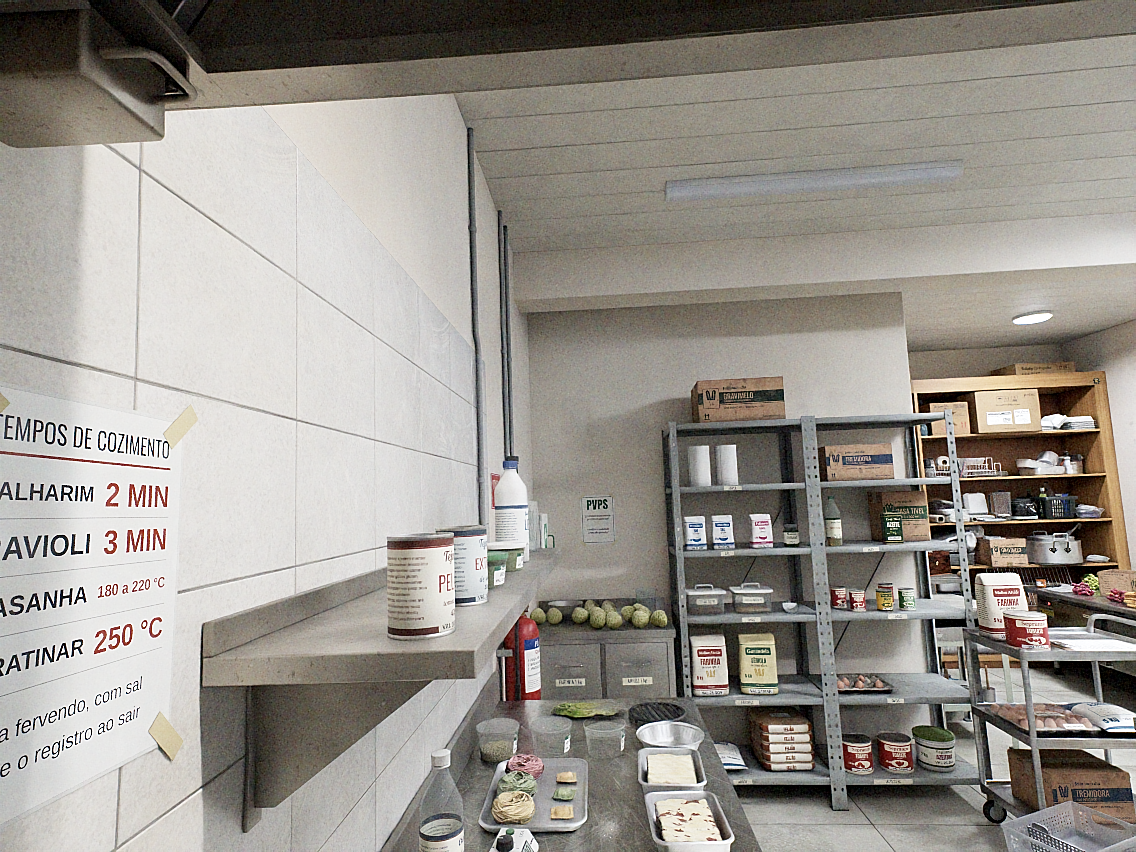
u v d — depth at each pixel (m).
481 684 2.047
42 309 0.488
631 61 0.475
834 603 3.425
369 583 1.081
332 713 0.735
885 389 3.798
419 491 1.445
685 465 3.823
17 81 0.379
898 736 3.298
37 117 0.412
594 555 3.802
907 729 3.604
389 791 1.179
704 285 3.295
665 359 3.895
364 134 1.219
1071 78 2.129
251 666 0.648
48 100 0.396
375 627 0.771
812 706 3.645
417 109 1.609
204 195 0.694
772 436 3.810
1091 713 2.836
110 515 0.541
